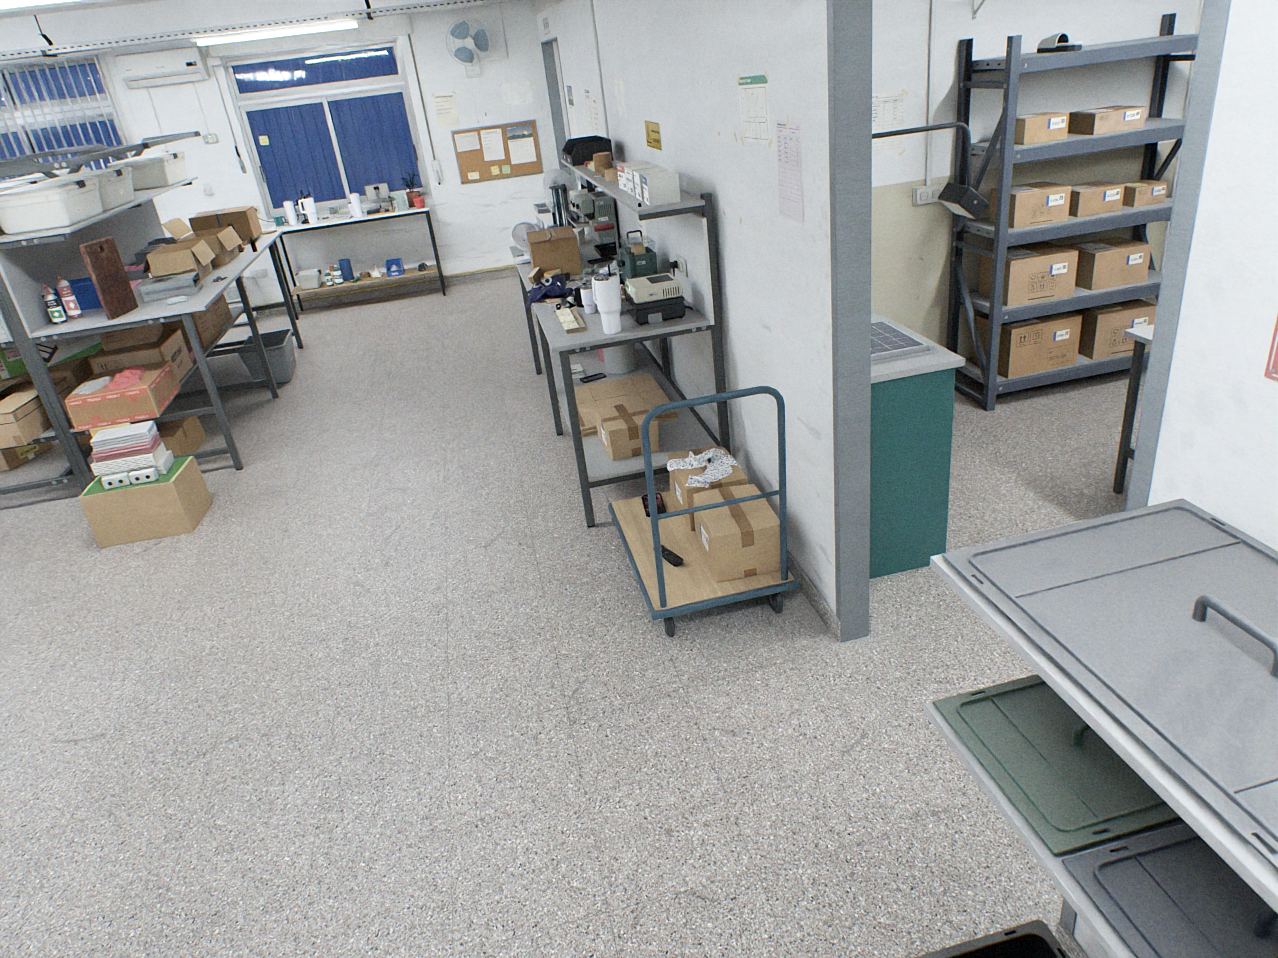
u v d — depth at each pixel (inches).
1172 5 173.13
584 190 237.89
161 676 130.01
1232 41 43.31
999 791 46.97
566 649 124.99
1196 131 46.31
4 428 179.51
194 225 249.49
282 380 255.82
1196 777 32.40
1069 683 38.51
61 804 107.78
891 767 98.43
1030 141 164.81
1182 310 49.84
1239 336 46.36
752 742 104.37
